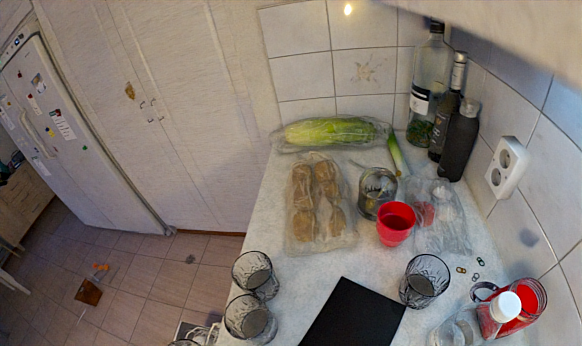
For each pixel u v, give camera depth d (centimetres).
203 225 159.3
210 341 86.3
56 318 126.8
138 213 153.8
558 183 24.7
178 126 102.4
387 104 75.7
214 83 85.9
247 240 58.1
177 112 97.0
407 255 47.0
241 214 142.8
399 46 62.0
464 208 52.0
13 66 76.2
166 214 157.9
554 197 25.6
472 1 5.5
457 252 44.3
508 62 34.1
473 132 47.2
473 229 47.2
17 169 190.0
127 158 122.6
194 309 131.1
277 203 65.8
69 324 123.6
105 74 85.9
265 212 64.1
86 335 117.7
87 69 84.3
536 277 28.0
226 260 155.8
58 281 155.4
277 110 84.4
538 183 29.7
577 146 20.3
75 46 76.0
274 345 38.5
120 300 139.4
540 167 29.1
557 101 23.3
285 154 82.4
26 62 75.1
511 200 37.9
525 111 31.8
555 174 25.4
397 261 46.6
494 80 40.2
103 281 153.1
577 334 15.4
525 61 29.1
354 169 70.5
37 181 217.4
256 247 56.1
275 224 60.4
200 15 68.1
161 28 71.6
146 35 73.5
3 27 64.0
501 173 37.5
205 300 135.2
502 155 37.9
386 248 49.5
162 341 116.0
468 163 56.6
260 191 70.7
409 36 59.2
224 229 168.0
